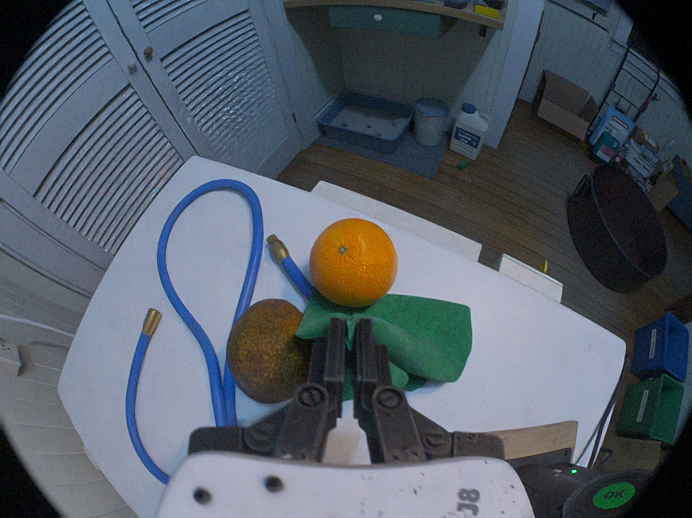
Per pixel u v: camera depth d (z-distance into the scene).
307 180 1.430
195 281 0.280
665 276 0.889
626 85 0.861
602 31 0.683
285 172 1.478
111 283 0.296
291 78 1.112
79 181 0.508
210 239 0.302
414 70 1.246
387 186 1.355
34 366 0.257
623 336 0.844
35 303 0.407
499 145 1.430
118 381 0.235
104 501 0.163
